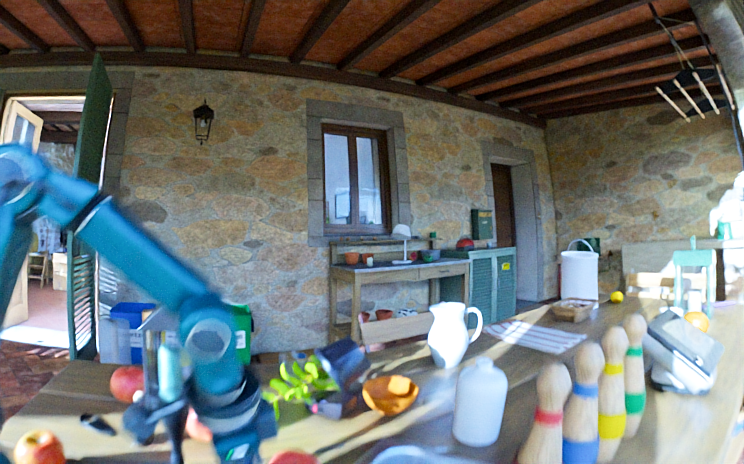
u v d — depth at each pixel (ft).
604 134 10.095
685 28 3.603
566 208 12.186
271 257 9.300
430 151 11.288
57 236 22.443
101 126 8.118
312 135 10.243
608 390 0.859
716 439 0.506
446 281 10.132
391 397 1.882
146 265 0.755
